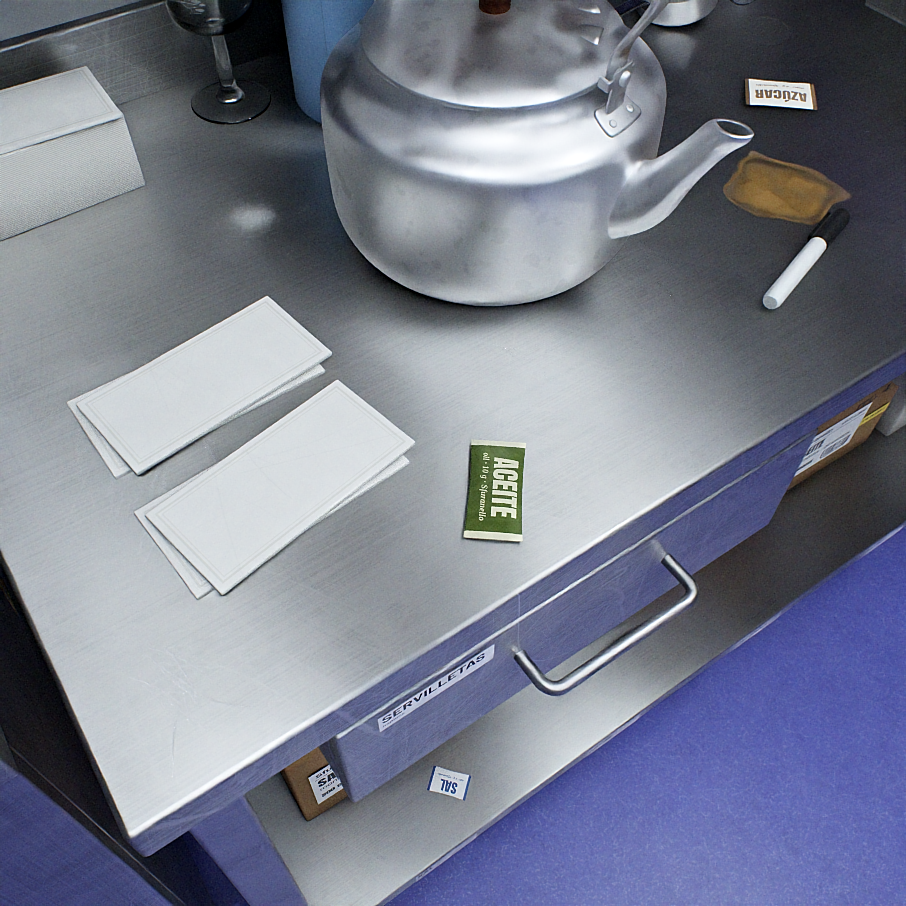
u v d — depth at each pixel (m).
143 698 0.521
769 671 1.489
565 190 0.608
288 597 0.560
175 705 0.519
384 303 0.715
